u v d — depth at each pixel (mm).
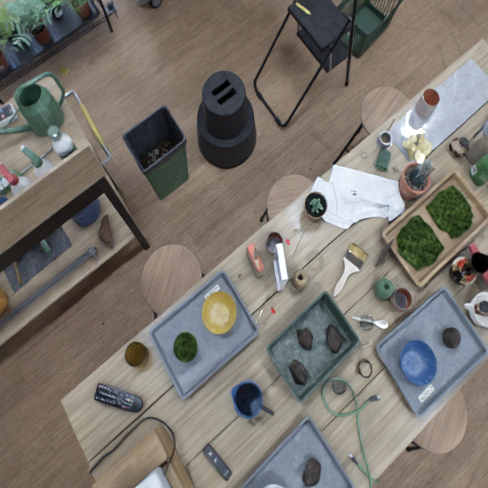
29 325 2235
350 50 2290
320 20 2211
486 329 1463
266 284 1513
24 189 1317
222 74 2202
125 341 2208
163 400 1403
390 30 2772
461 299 1493
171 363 1433
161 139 2296
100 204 2170
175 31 2780
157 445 1216
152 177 2129
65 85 2665
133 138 2137
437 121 1698
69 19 2647
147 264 1848
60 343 2207
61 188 1424
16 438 2077
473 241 1554
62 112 1559
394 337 1454
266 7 2833
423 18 2798
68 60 2719
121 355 1445
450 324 1465
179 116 2595
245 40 2756
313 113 2595
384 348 1444
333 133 2554
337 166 1631
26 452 2059
